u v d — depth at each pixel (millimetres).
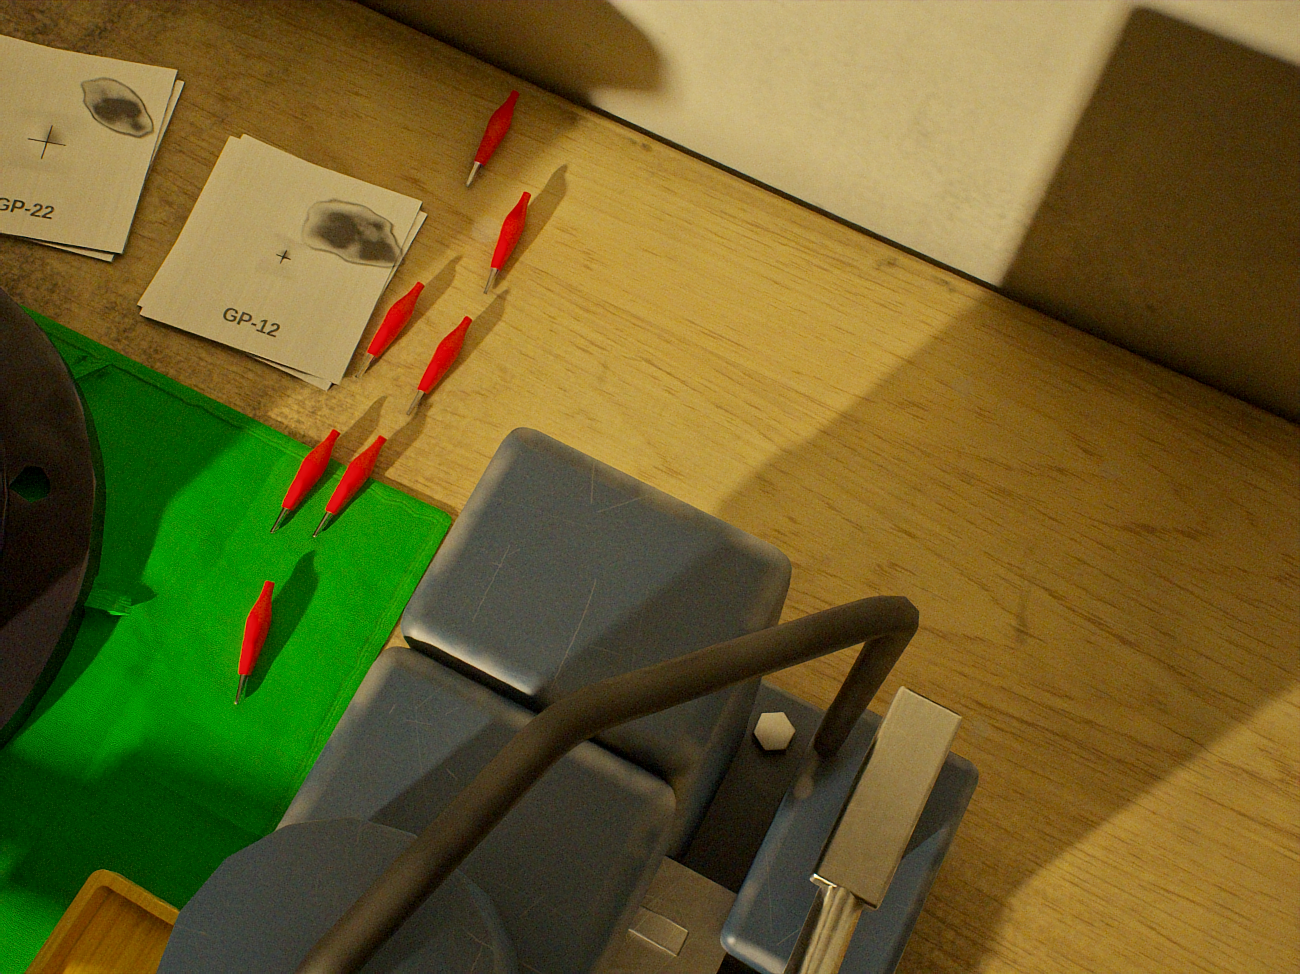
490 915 356
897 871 559
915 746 530
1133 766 669
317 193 755
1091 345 729
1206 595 692
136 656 688
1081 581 694
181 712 680
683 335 734
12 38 786
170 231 754
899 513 705
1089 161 626
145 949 643
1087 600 692
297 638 690
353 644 689
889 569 697
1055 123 615
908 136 670
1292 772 668
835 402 723
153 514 708
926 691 680
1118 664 683
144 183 760
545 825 398
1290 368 688
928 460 713
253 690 683
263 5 793
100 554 702
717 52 683
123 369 731
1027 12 568
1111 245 669
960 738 674
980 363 728
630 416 722
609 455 716
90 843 663
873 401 722
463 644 413
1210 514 703
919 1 590
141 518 708
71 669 687
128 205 754
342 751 405
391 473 715
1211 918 650
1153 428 716
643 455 716
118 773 672
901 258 745
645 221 753
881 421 719
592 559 419
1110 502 706
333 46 785
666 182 759
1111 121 598
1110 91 584
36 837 665
